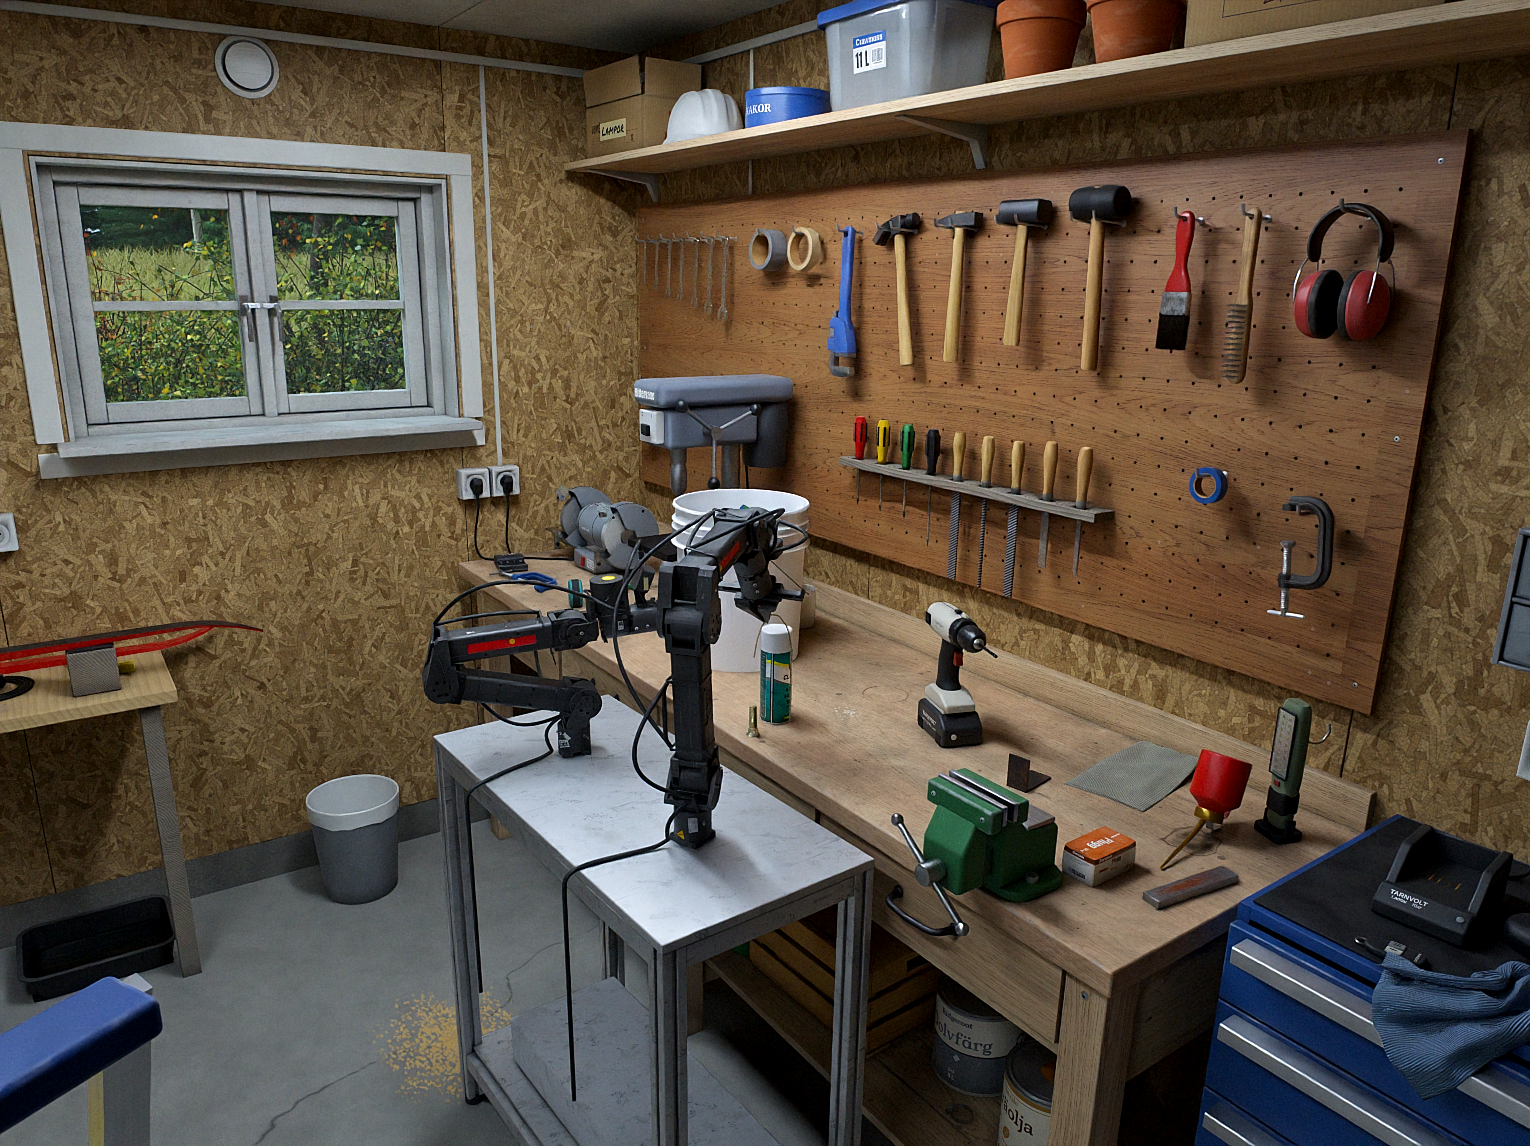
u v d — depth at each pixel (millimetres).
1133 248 1868
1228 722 1879
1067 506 2010
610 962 2437
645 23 2832
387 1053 2447
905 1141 1952
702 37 2906
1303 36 1352
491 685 1918
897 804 1762
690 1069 2068
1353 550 1626
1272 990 1362
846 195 2471
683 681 1627
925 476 2306
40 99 2425
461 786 2106
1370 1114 1239
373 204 3030
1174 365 1835
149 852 2944
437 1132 2220
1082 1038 1444
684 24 2838
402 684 3260
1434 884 1383
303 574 3017
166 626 2565
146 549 2771
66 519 2651
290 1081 2350
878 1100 2051
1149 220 1834
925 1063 2153
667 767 1972
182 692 2901
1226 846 1642
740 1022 2580
